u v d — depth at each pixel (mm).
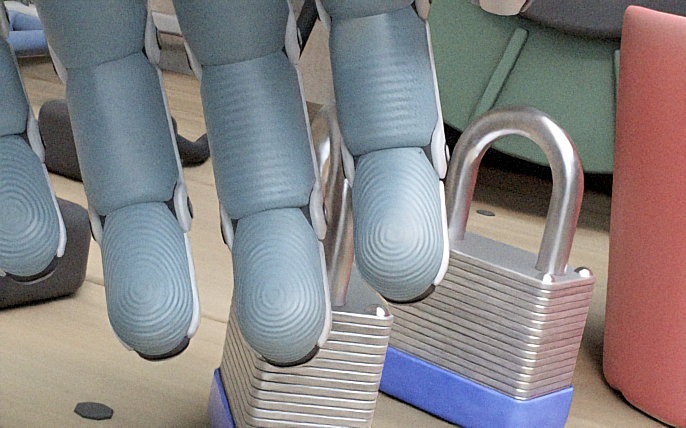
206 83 200
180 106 669
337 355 216
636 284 303
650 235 296
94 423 243
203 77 201
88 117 193
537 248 479
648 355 301
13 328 287
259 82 197
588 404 308
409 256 183
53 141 448
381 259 184
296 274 189
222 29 193
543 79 510
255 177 195
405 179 188
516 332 267
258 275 189
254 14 193
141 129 192
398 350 287
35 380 258
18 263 173
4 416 237
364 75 192
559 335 271
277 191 195
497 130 278
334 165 215
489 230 496
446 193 286
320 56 782
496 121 277
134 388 265
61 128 446
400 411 281
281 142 197
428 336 282
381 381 289
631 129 302
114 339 293
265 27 195
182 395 266
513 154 519
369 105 191
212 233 410
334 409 218
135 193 190
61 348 280
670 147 286
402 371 285
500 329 269
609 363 320
